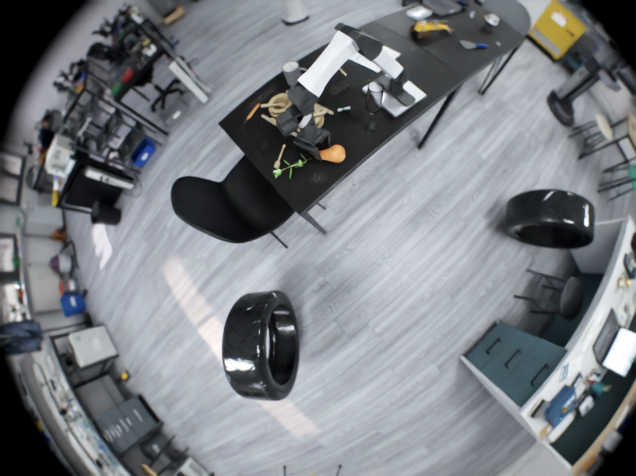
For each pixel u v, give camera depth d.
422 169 1.438
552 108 1.303
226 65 1.711
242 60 1.693
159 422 1.498
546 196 0.830
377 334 1.386
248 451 1.392
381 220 1.440
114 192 1.624
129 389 1.563
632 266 0.501
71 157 0.943
